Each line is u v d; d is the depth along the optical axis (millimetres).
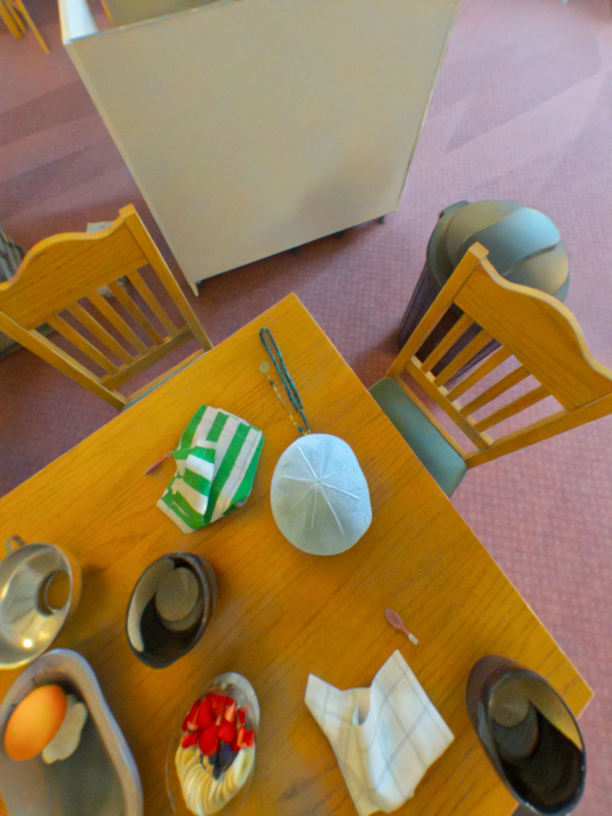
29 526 487
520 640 425
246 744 343
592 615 1052
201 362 579
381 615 438
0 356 1412
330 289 1531
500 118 1947
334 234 1650
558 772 338
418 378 813
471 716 371
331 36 887
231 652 427
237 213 1245
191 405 550
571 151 1832
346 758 382
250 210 1257
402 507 486
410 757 365
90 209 1748
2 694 416
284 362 576
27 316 585
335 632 432
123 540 478
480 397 679
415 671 416
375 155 1271
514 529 1148
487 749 333
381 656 422
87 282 608
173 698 411
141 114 867
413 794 375
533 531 1144
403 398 854
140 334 1464
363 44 934
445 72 2123
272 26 821
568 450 1242
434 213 1686
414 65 1040
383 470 506
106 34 716
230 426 515
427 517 480
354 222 1544
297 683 414
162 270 682
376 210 1534
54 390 1375
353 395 551
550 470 1216
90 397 1360
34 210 1753
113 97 815
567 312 466
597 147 1840
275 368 572
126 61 769
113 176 1837
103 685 417
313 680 413
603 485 1194
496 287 524
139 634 384
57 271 565
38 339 624
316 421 536
